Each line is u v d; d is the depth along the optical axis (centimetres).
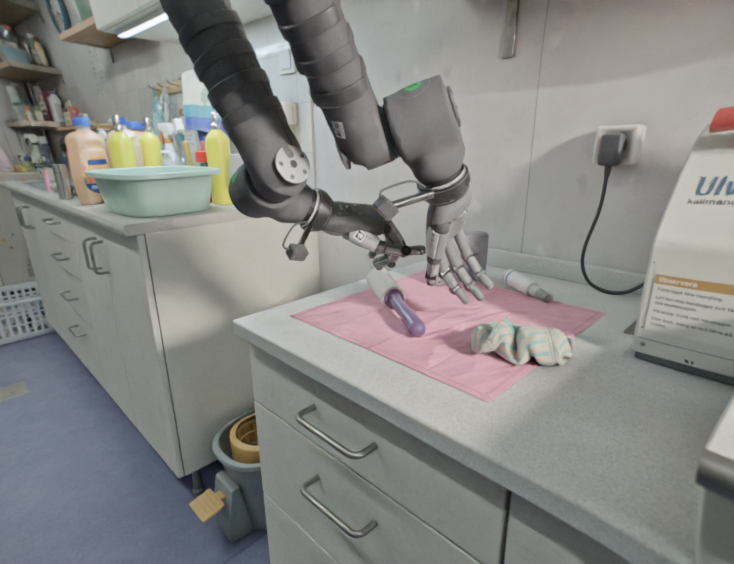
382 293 77.6
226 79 51.2
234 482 126.4
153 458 162.7
